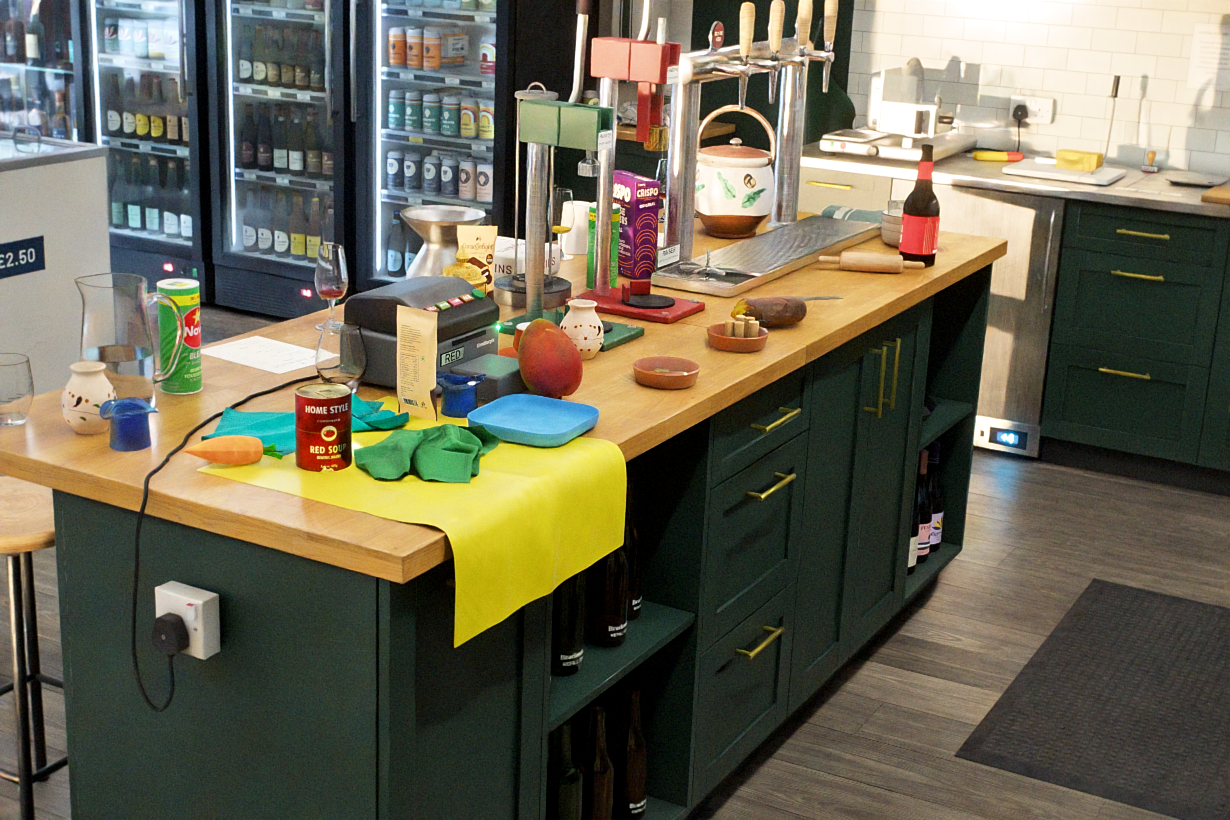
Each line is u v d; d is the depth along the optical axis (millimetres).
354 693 2289
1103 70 5848
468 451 2515
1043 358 5546
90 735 2572
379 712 2278
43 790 3427
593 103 6405
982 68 6048
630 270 3745
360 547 2209
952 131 6064
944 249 4207
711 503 3081
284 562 2294
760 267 3797
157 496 2368
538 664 2612
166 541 2395
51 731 3659
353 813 2342
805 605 3610
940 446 4487
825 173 5774
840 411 3611
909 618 4418
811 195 5826
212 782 2466
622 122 6485
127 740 2534
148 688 2485
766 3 6395
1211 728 3874
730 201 4150
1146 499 5377
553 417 2753
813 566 3634
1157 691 4045
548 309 3454
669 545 3115
